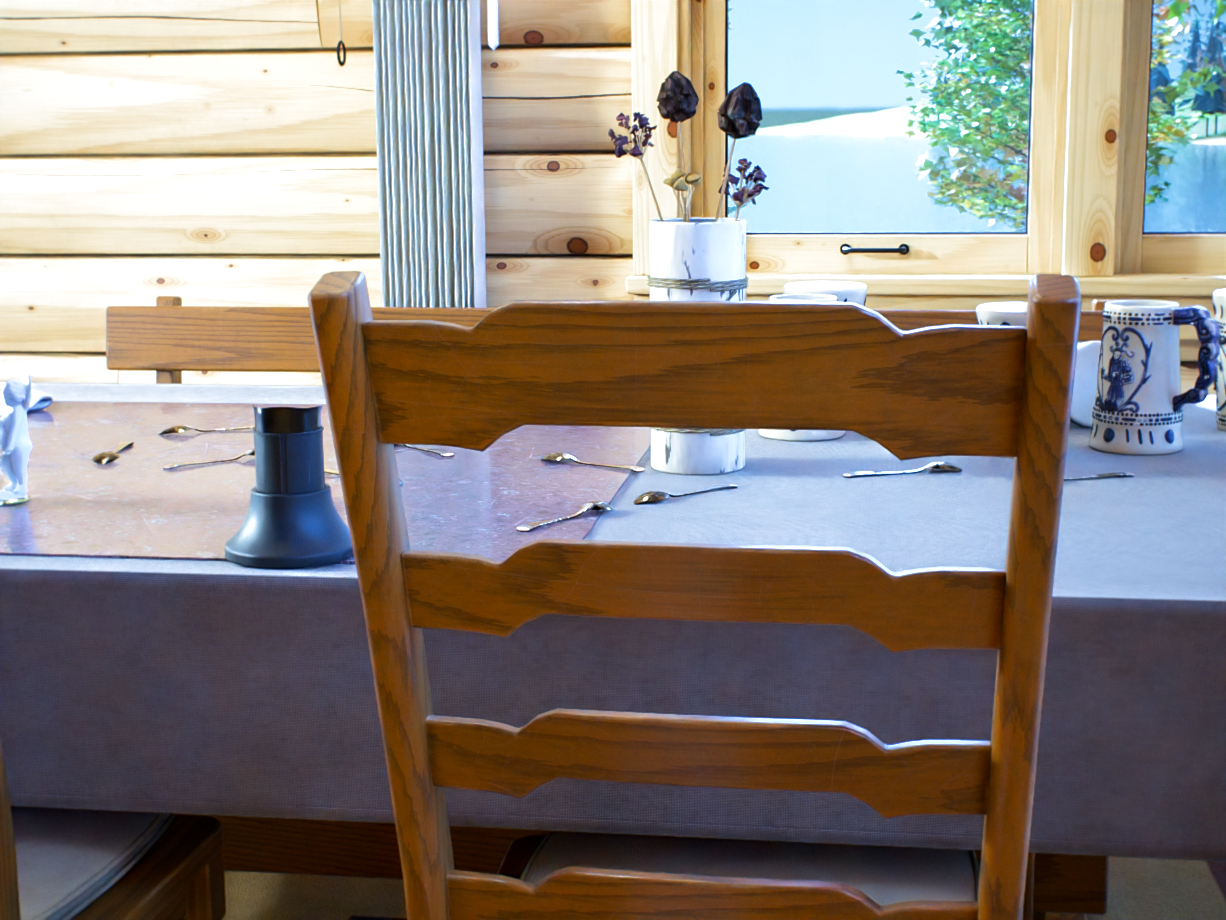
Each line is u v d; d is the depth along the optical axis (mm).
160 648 1591
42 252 3424
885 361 1085
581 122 3221
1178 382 2118
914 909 1250
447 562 1206
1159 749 1482
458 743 1263
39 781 1631
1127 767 1488
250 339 3011
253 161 3332
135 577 1573
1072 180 3101
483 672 1553
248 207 3332
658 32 3148
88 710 1611
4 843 1375
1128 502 1859
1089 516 1797
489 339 1120
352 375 1144
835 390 1096
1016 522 1120
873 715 1511
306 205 3316
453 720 1261
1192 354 3156
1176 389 2114
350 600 1552
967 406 1097
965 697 1497
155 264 3393
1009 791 1196
